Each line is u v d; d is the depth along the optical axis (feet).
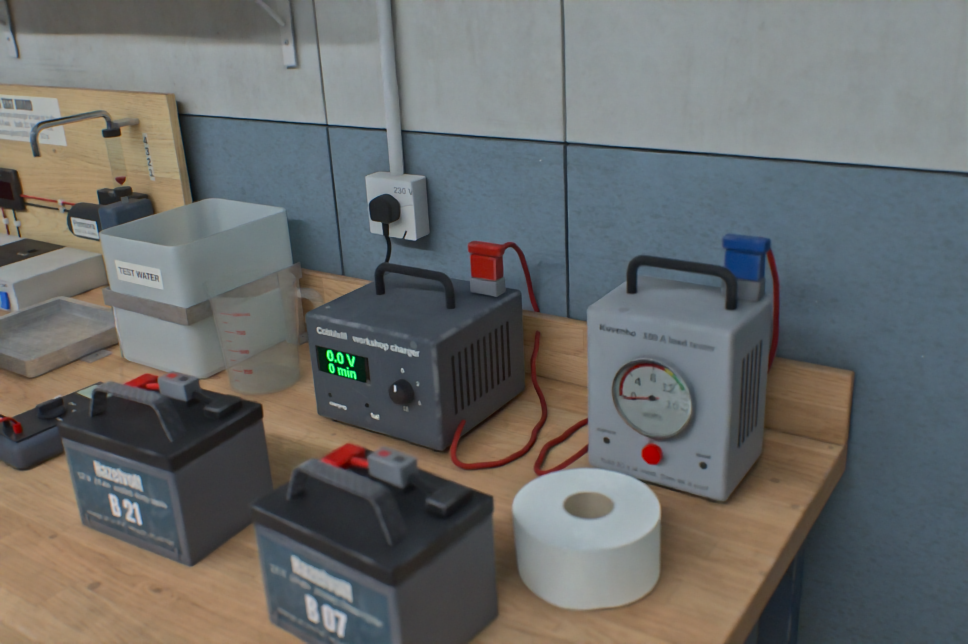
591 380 3.334
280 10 4.459
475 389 3.739
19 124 5.801
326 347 3.788
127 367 4.618
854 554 3.760
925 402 3.400
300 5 4.415
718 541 3.053
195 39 4.885
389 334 3.567
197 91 5.008
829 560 3.832
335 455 2.791
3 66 5.934
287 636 2.734
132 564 3.101
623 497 2.922
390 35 4.115
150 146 5.163
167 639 2.748
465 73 4.030
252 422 3.204
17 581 3.047
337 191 4.680
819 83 3.239
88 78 5.493
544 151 3.940
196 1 4.788
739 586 2.838
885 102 3.142
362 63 4.324
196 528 3.057
